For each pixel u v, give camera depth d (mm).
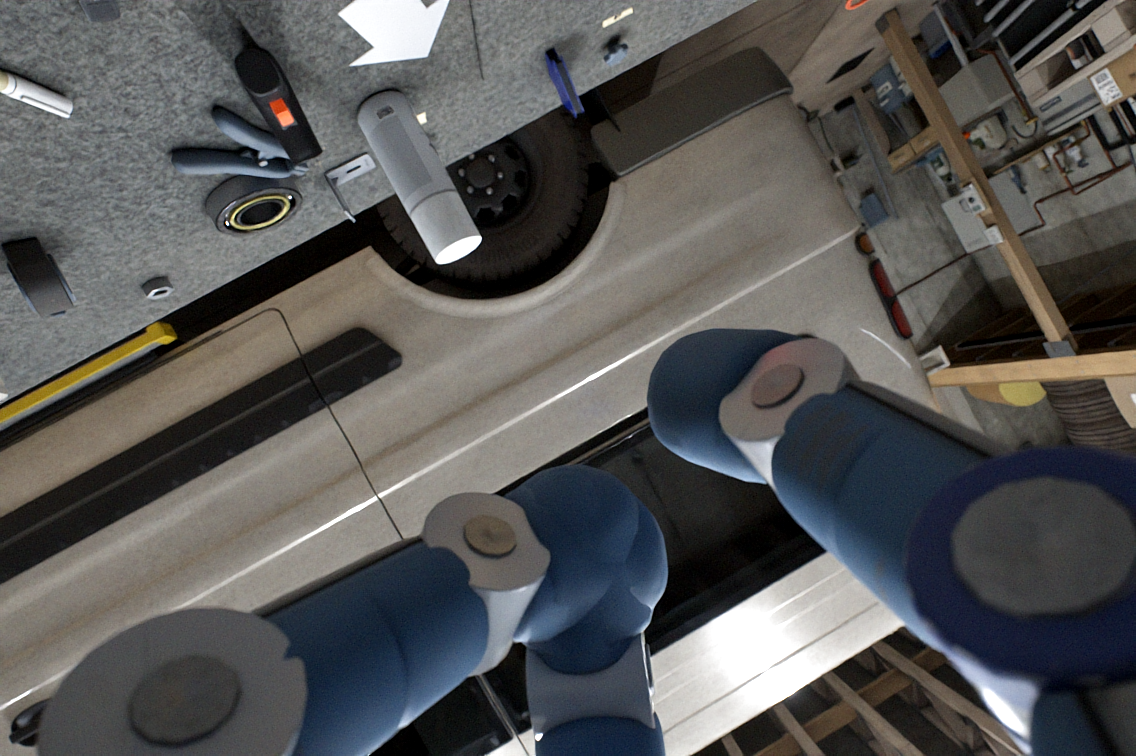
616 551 80
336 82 673
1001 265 6036
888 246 6263
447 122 874
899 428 56
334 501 2057
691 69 3346
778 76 2240
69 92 512
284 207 802
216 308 3038
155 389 2072
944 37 4744
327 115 718
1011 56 2588
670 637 2191
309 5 557
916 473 50
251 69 497
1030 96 2574
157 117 587
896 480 51
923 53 5238
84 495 2005
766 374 74
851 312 2209
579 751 78
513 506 81
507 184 2182
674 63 3156
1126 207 4667
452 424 2090
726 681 2245
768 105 2214
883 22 4209
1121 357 3833
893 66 5398
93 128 559
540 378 2112
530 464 2118
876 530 51
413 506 2087
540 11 735
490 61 779
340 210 953
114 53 500
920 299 6267
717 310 2163
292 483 2063
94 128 560
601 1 782
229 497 2050
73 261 725
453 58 742
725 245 2174
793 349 74
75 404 2090
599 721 79
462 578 68
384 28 632
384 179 934
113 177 631
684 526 3963
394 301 2105
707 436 80
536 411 2116
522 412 2105
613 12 820
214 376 2072
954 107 4822
